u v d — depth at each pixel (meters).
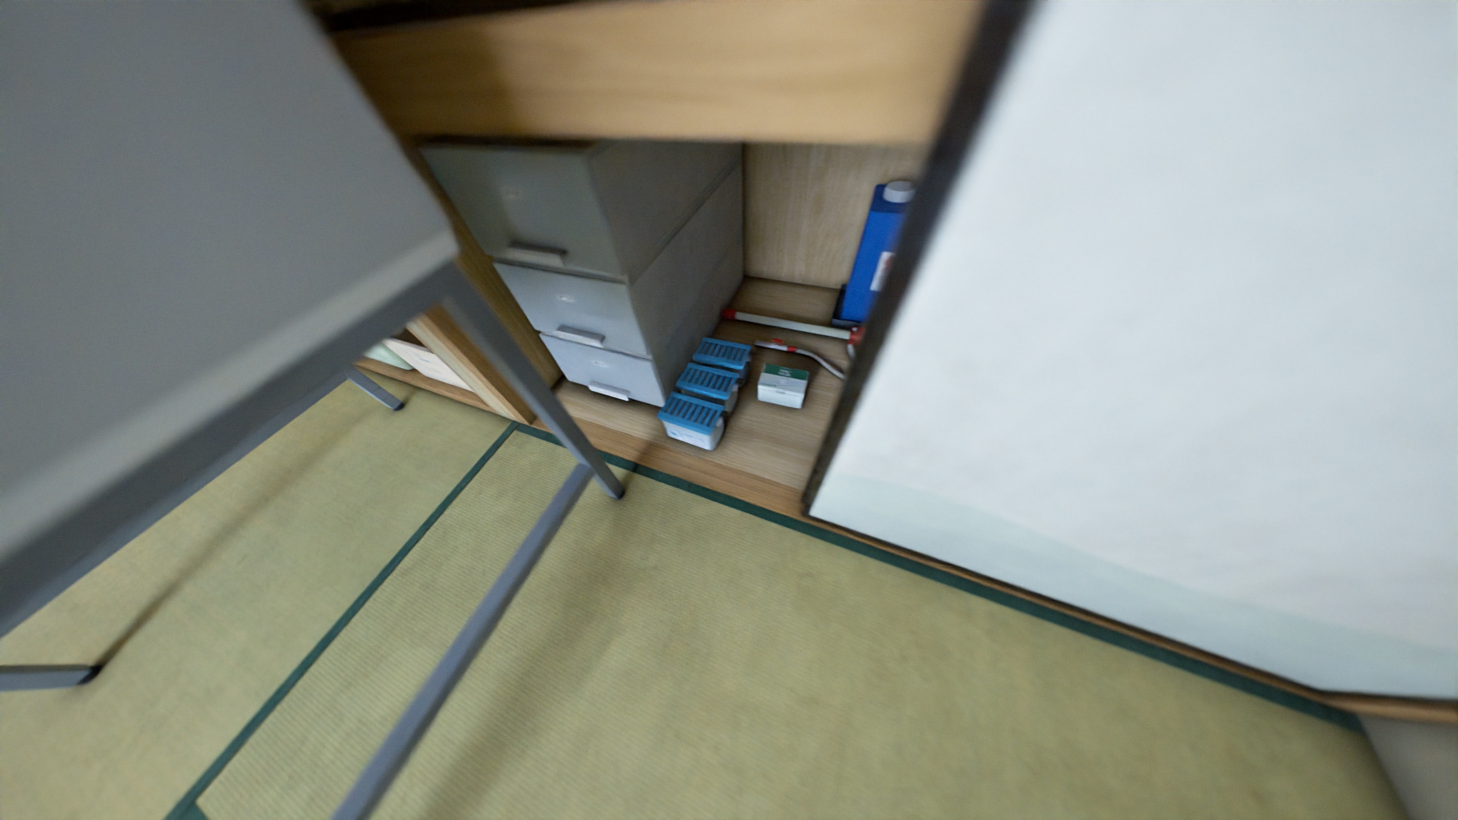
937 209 0.252
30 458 0.189
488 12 0.462
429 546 0.871
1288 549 0.372
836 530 0.807
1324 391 0.251
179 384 0.227
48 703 0.733
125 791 0.635
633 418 1.064
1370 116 0.162
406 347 1.019
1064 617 0.671
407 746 0.486
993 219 0.246
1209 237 0.213
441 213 0.345
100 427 0.205
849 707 0.619
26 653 0.798
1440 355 0.215
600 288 0.737
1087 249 0.239
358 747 0.645
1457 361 0.214
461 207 0.704
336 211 0.273
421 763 0.623
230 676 0.734
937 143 0.249
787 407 1.038
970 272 0.278
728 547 0.806
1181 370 0.276
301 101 0.242
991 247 0.260
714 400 0.984
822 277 1.361
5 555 0.197
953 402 0.389
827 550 0.783
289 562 0.877
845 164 1.045
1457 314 0.199
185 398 0.234
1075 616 0.673
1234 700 0.583
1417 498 0.284
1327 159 0.175
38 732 0.703
